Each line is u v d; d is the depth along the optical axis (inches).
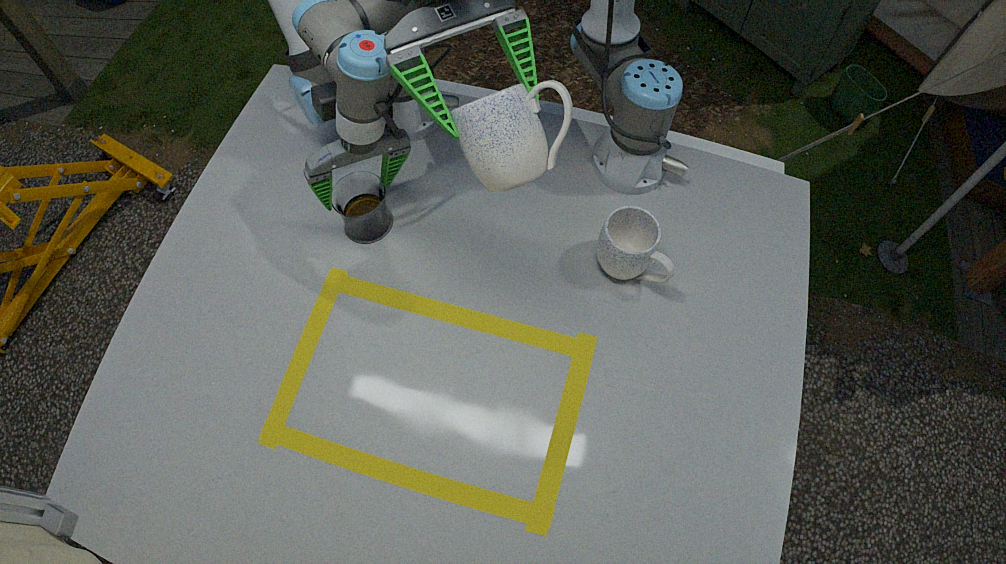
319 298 33.85
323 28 24.16
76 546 55.42
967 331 68.05
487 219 36.25
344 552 27.80
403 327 33.13
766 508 28.76
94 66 89.69
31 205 76.24
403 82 21.96
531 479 29.57
